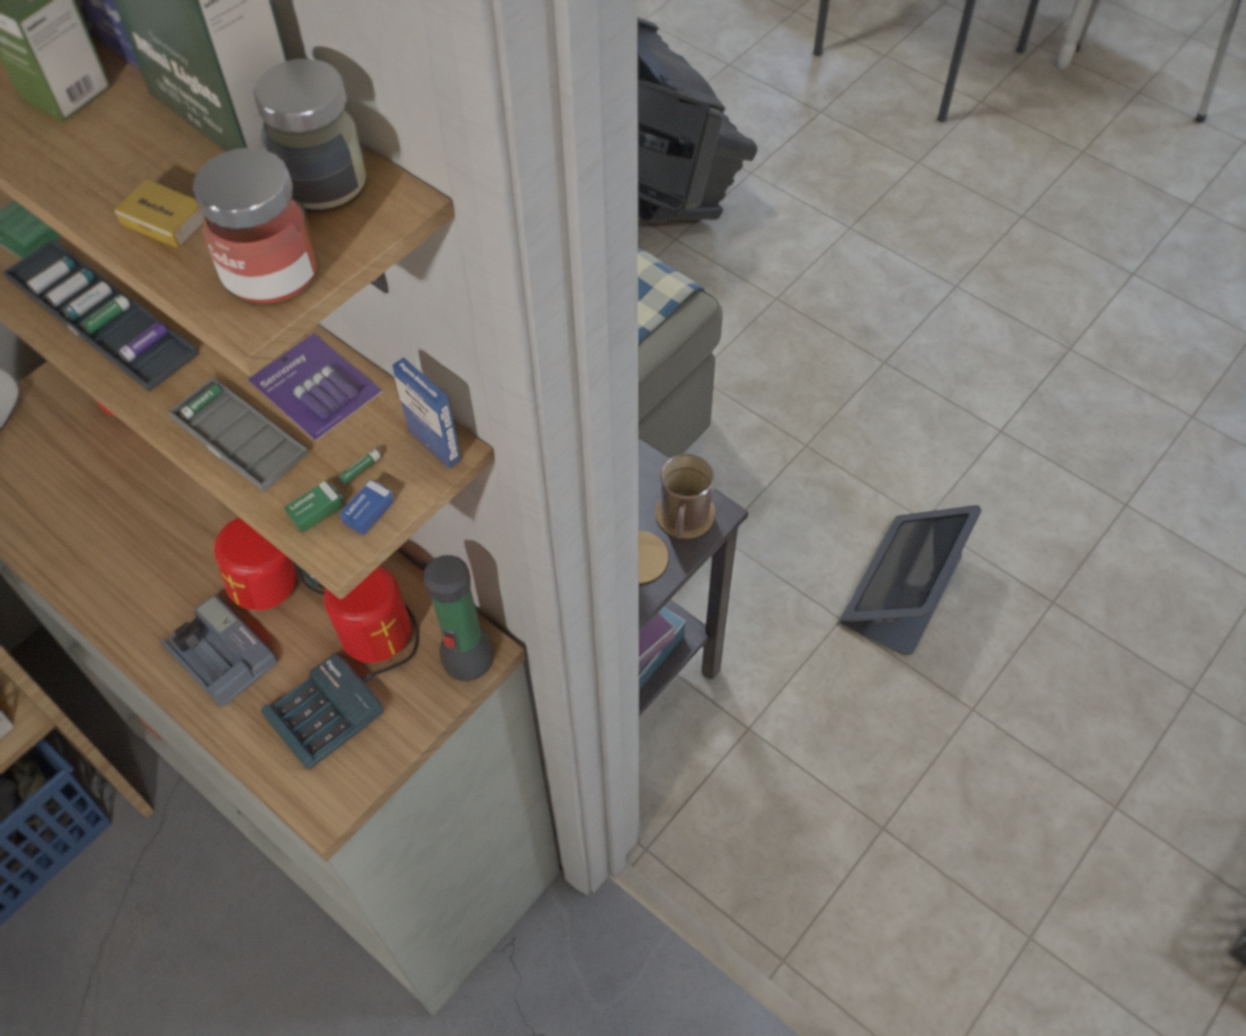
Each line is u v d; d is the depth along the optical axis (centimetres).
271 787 138.4
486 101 77.6
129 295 126.2
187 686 145.0
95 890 219.3
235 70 85.6
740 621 247.1
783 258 299.6
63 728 192.9
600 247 94.1
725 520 193.9
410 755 140.3
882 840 223.2
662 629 216.1
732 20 348.6
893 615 234.5
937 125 324.6
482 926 200.5
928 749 232.4
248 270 81.3
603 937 214.4
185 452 115.7
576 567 128.7
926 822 224.9
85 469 161.6
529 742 169.0
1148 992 208.8
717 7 351.7
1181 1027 205.8
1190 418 273.1
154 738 226.4
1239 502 261.2
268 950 213.6
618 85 86.2
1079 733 233.8
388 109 88.1
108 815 226.6
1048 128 323.8
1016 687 239.0
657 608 185.9
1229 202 308.8
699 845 222.9
